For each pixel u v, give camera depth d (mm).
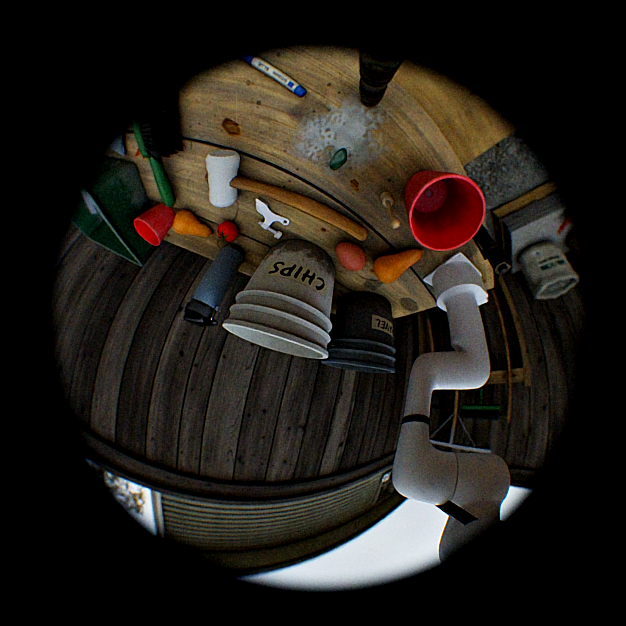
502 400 406
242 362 472
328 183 177
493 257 93
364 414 699
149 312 308
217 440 332
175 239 323
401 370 975
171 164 102
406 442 135
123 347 219
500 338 560
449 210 132
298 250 289
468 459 70
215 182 136
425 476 82
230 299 500
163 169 95
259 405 460
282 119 81
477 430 462
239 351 477
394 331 1025
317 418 559
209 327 436
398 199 172
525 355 321
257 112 66
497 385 480
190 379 353
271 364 529
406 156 104
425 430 137
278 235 289
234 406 410
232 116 63
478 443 404
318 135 104
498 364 524
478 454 69
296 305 238
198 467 247
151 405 238
